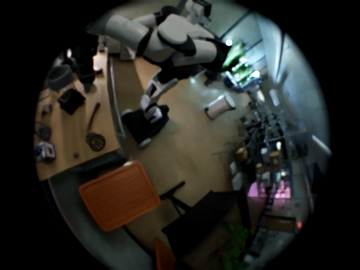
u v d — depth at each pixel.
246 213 0.578
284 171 4.694
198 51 0.191
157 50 0.151
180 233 0.423
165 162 1.407
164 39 0.126
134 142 1.238
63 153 0.199
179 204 0.829
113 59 1.272
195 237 0.349
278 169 5.428
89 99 0.305
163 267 0.457
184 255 0.233
